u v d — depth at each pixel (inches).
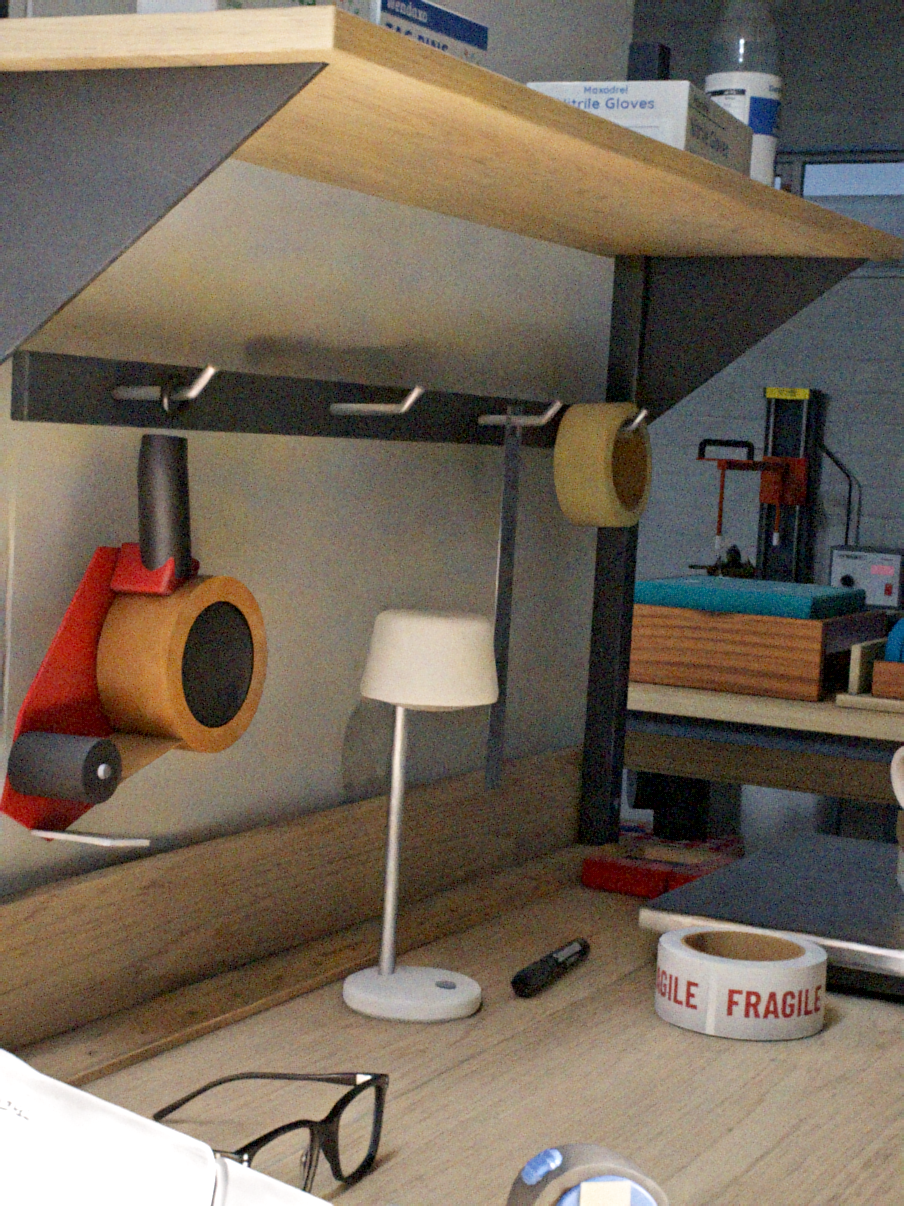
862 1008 55.60
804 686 124.05
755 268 72.42
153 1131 12.06
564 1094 46.78
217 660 47.82
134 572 47.08
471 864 68.23
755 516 227.86
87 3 49.11
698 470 230.63
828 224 63.80
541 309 72.61
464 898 64.64
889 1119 46.48
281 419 54.61
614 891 68.00
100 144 41.13
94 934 50.08
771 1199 41.09
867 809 223.64
